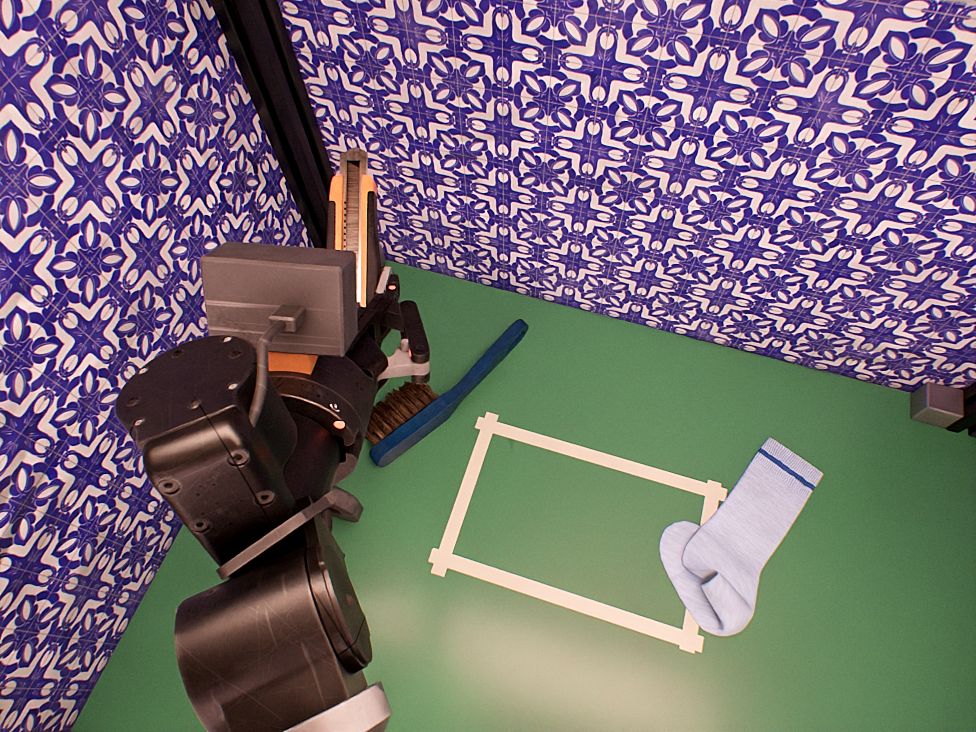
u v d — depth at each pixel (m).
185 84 0.540
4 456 0.464
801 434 0.751
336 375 0.342
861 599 0.664
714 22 0.466
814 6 0.436
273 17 0.567
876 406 0.767
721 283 0.709
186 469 0.232
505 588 0.674
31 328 0.458
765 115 0.517
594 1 0.480
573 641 0.648
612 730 0.611
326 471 0.319
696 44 0.484
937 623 0.652
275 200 0.718
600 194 0.649
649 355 0.804
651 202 0.637
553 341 0.815
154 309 0.575
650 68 0.513
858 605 0.661
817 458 0.737
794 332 0.744
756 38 0.467
